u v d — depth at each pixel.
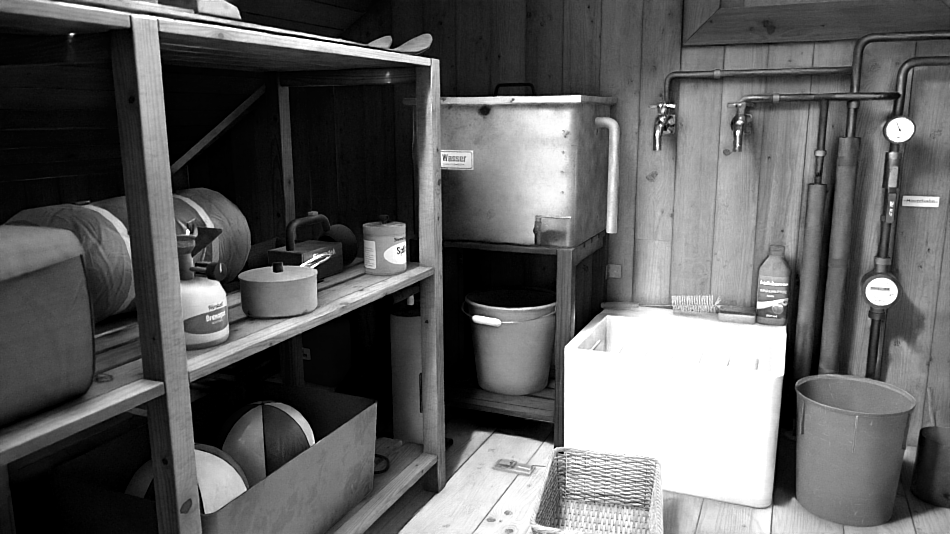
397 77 1.606
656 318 2.069
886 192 1.846
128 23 0.856
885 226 1.858
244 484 1.307
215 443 1.482
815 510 1.648
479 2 2.236
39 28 0.856
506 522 1.632
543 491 1.517
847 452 1.570
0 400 0.775
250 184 2.711
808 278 1.942
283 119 1.751
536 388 2.117
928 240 1.880
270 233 2.716
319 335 2.422
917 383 1.951
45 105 1.903
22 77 1.739
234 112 1.648
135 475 1.262
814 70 1.876
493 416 2.205
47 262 0.799
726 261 2.088
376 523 1.632
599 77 2.135
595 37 2.118
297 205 2.644
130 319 1.241
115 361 1.028
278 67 1.575
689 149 2.072
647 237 2.164
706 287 2.123
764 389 1.620
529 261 2.327
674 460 1.735
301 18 2.201
